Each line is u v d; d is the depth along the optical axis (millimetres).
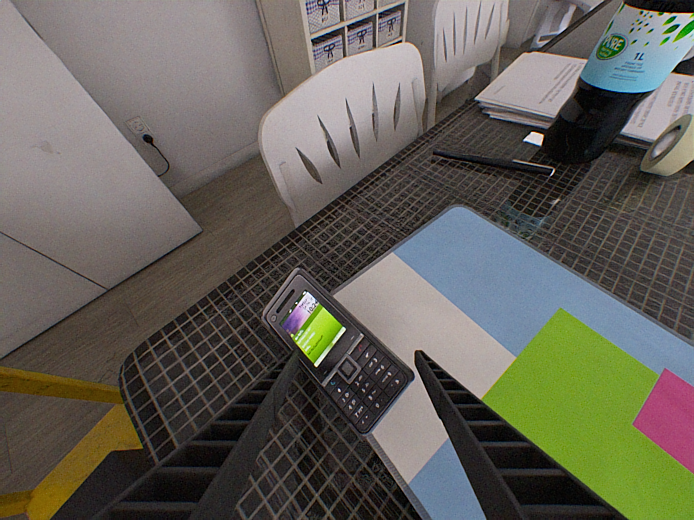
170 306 1056
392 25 1441
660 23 189
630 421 153
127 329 1010
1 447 806
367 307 208
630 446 147
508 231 242
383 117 473
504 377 172
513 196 276
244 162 1617
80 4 878
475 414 106
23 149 729
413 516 141
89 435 676
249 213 1344
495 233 242
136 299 1087
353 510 144
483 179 295
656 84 219
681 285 206
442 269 223
